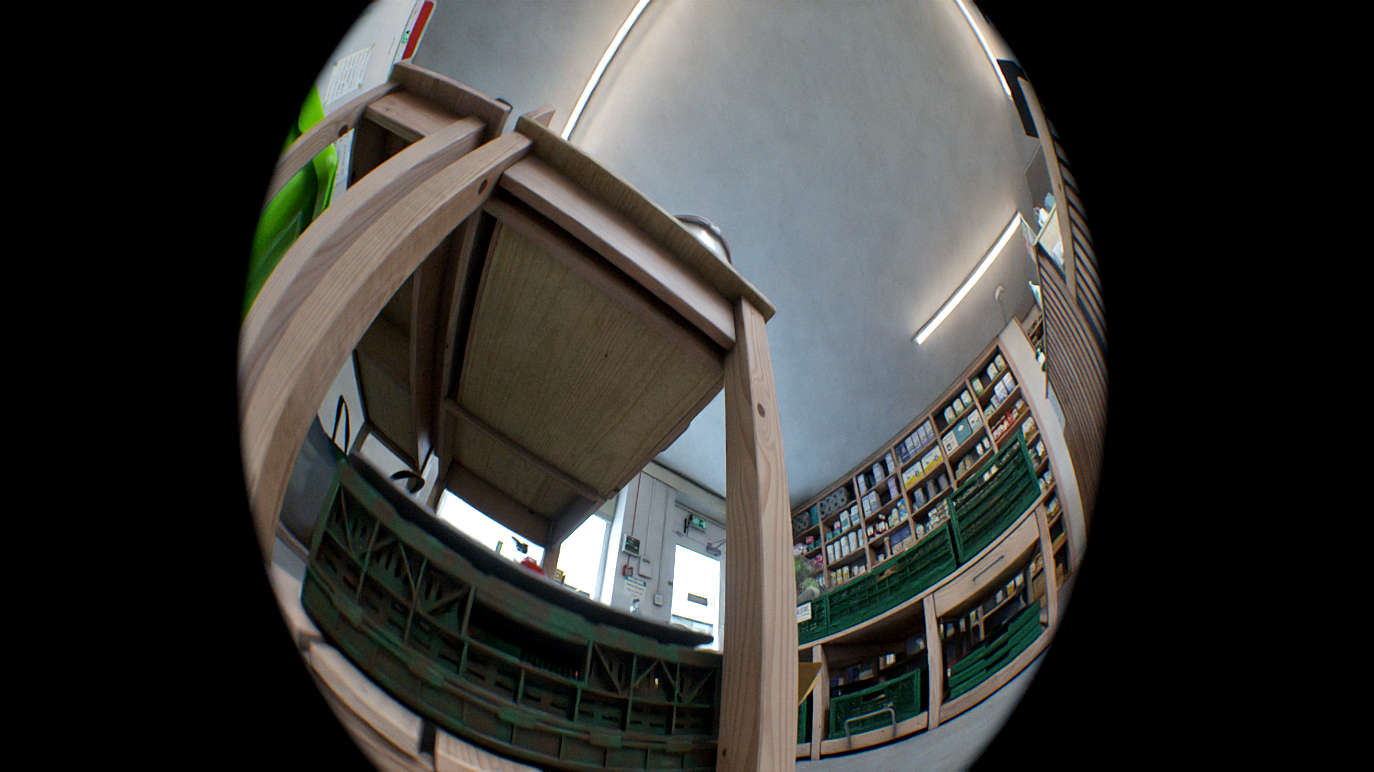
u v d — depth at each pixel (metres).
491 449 0.971
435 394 0.839
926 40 1.034
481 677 0.335
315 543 0.111
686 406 0.630
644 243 0.518
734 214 2.175
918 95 1.353
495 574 0.233
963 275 2.065
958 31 0.793
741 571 0.322
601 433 0.699
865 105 1.543
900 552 2.673
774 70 1.547
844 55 1.368
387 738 0.059
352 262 0.172
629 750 0.195
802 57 1.454
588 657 0.227
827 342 2.701
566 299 0.516
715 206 2.157
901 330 2.517
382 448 1.992
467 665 0.170
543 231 0.438
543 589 0.248
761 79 1.599
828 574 3.383
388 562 0.314
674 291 0.498
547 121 0.520
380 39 0.520
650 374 0.592
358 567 0.143
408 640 0.147
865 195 1.927
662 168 2.030
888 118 1.546
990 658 0.422
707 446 3.613
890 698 0.777
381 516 0.172
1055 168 0.231
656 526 3.431
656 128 1.868
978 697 0.368
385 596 0.151
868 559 2.980
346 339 0.176
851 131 1.682
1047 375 0.990
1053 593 0.263
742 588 0.309
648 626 0.285
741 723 0.218
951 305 2.198
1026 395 1.779
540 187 0.426
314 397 0.138
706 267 0.573
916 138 1.559
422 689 0.128
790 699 0.231
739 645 0.273
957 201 1.718
